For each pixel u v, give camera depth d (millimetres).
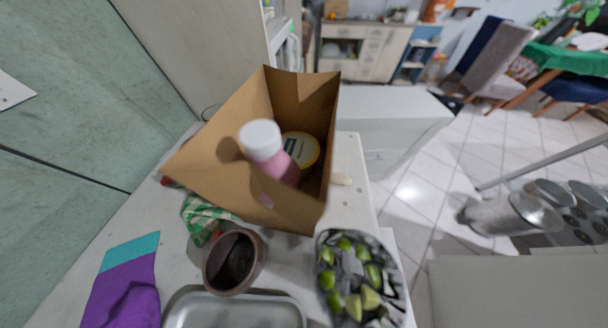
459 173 1399
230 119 187
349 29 1869
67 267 288
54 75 257
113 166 353
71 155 286
